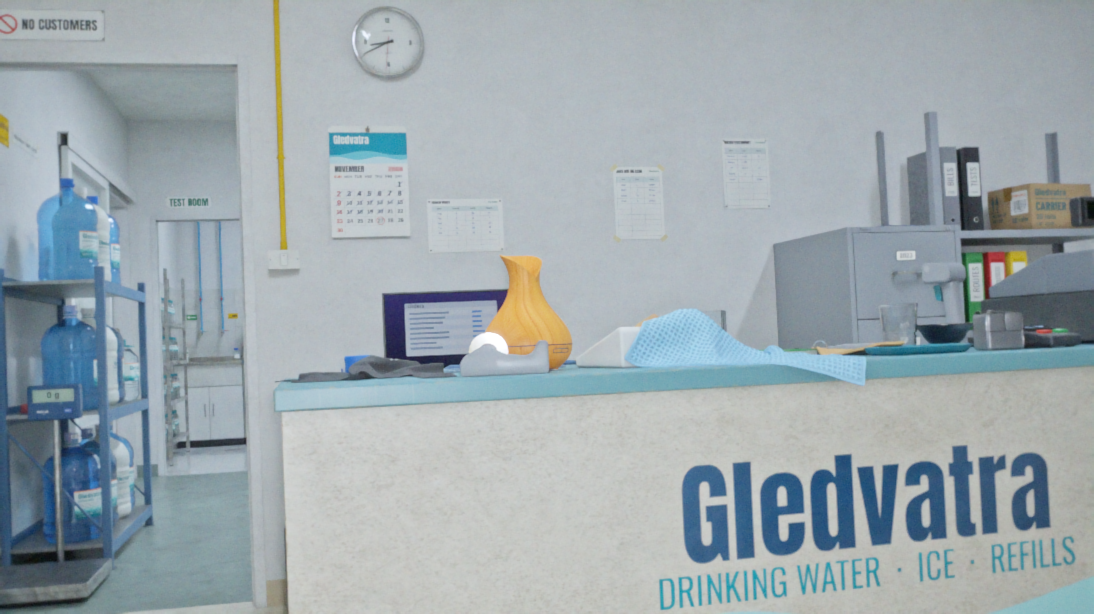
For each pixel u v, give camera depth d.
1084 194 4.353
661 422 1.704
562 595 1.655
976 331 1.968
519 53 4.158
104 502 4.652
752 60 4.384
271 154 3.925
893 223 4.502
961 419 1.829
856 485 1.778
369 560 1.590
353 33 3.973
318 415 1.582
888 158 4.510
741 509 1.729
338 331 3.955
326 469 1.581
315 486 1.577
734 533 1.725
